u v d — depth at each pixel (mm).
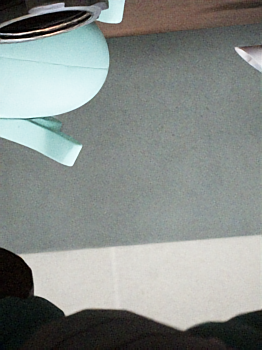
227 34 670
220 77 671
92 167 681
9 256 79
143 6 554
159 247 679
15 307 70
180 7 569
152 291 681
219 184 672
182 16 604
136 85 677
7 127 442
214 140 672
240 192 671
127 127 678
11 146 686
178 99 674
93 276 684
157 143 676
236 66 670
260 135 669
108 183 680
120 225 680
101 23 604
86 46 426
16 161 686
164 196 676
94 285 685
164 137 675
